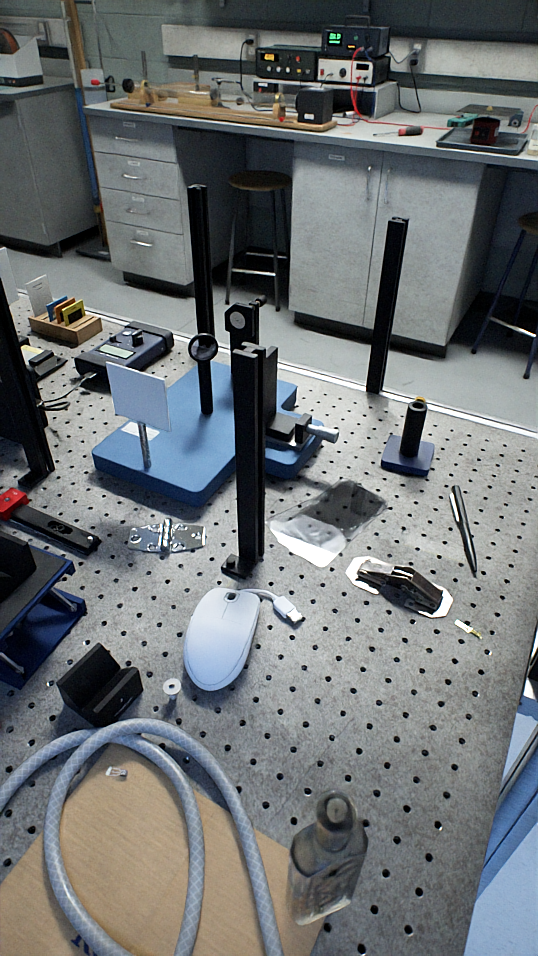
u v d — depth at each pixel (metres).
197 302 0.998
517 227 2.931
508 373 2.751
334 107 2.856
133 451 0.771
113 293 3.388
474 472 0.792
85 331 1.054
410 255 2.570
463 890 0.430
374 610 0.619
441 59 2.676
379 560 0.670
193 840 0.439
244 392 0.523
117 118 2.853
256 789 0.482
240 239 3.595
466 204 2.353
